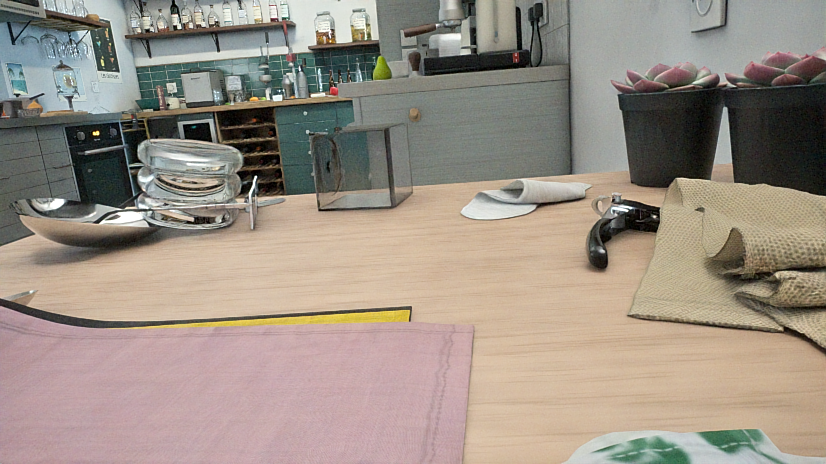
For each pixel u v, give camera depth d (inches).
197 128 189.26
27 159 107.21
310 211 22.39
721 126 30.41
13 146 103.82
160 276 15.05
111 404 8.20
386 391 7.91
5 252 19.58
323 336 9.97
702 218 12.93
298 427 7.22
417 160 62.03
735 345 8.68
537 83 60.05
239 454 6.76
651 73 21.17
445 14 62.86
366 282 13.13
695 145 20.46
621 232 15.11
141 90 205.89
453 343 9.42
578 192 20.16
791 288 8.96
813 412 6.86
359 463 6.40
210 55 203.15
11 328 10.89
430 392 7.88
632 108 21.02
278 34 201.32
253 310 11.93
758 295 9.43
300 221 20.63
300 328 10.41
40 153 110.97
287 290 13.04
